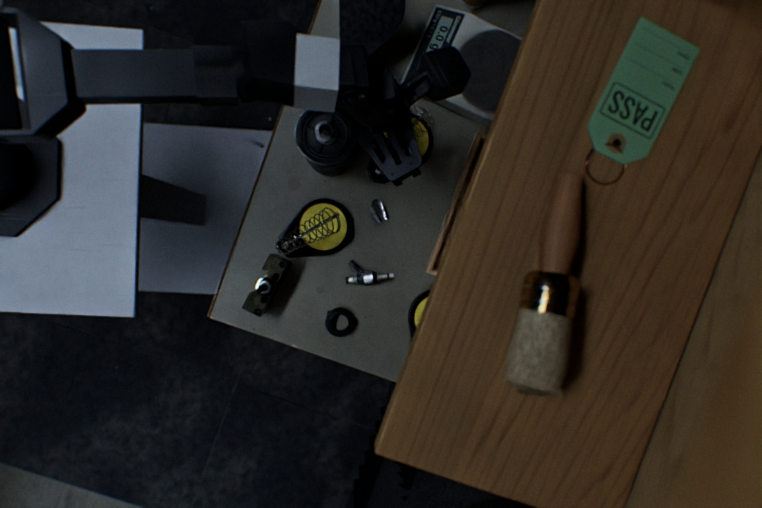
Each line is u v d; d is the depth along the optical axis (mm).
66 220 696
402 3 603
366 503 1260
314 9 1513
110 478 1547
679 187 373
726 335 349
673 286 376
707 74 370
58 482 1543
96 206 697
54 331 1517
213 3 1496
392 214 721
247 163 1512
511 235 367
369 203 719
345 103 444
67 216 695
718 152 373
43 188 683
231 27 1502
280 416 1567
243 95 418
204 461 1561
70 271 699
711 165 373
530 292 343
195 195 1417
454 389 371
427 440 371
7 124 377
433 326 367
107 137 693
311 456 1579
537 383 330
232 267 712
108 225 699
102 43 687
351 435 1583
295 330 722
